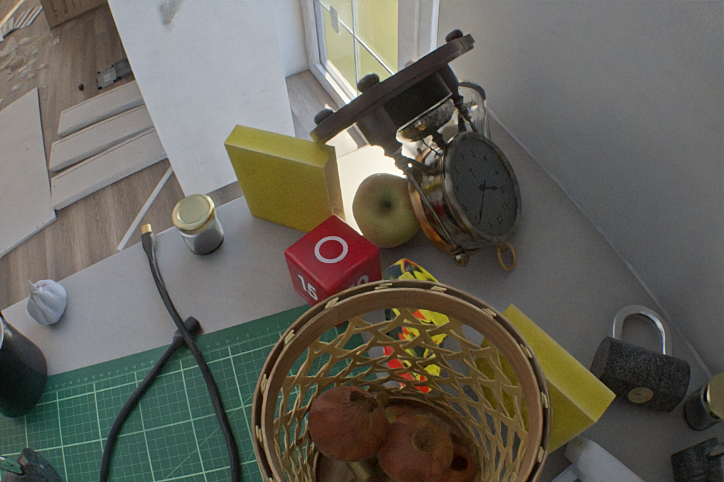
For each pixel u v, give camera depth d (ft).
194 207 1.547
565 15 1.365
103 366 1.388
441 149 1.460
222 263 1.621
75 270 5.157
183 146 4.497
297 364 1.402
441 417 1.269
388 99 1.199
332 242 1.401
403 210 1.477
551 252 1.605
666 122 1.176
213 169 4.909
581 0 1.268
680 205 1.240
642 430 1.221
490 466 0.985
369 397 0.864
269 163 1.415
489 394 1.268
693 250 1.243
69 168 6.177
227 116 4.520
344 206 1.743
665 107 1.156
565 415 0.994
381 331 0.921
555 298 1.504
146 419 1.292
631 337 1.404
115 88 7.025
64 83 7.534
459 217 1.367
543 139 1.769
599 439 1.224
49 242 5.413
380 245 1.554
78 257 5.266
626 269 1.551
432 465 0.926
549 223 1.675
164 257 1.640
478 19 1.801
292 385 0.825
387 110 1.325
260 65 4.285
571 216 1.690
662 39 1.058
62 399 1.311
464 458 1.060
